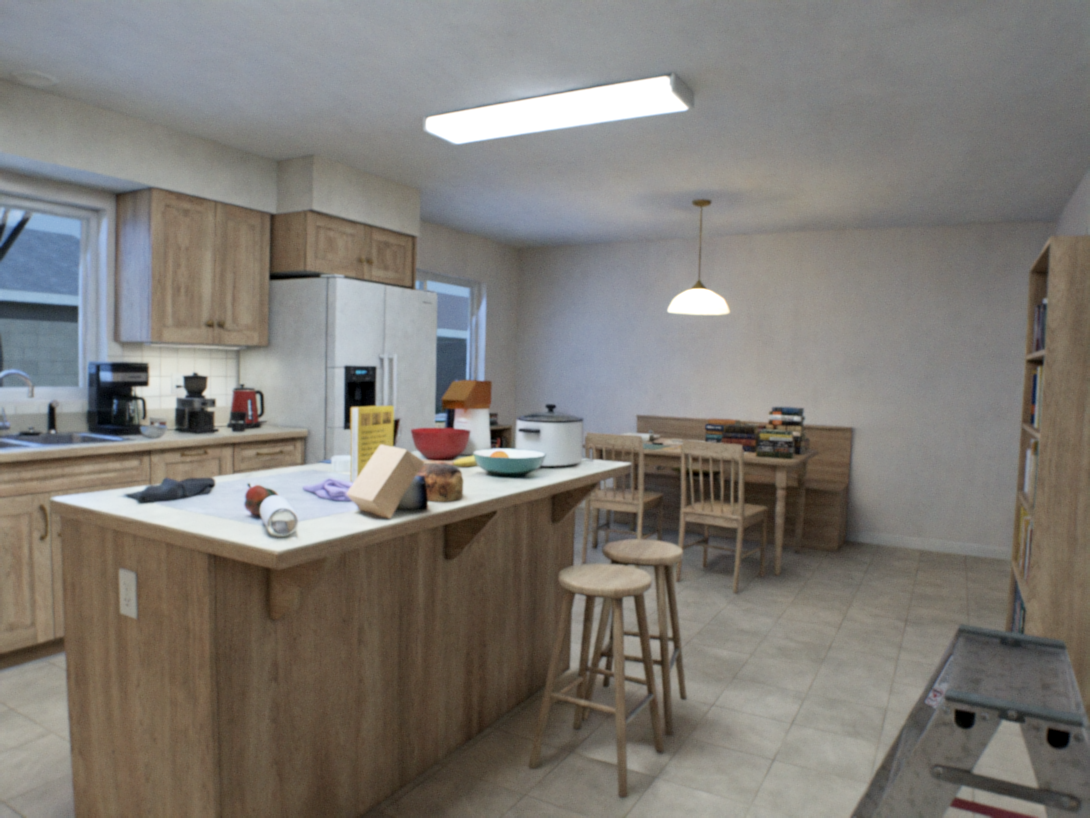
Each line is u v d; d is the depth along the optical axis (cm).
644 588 231.0
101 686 184.8
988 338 528.4
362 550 203.2
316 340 411.6
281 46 265.0
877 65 265.5
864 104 305.6
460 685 247.7
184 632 165.8
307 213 411.2
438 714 237.6
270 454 391.3
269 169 417.1
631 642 352.5
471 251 652.4
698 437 634.9
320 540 157.3
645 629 243.8
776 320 603.4
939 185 428.8
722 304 489.8
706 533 490.2
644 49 261.8
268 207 418.3
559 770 236.4
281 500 165.6
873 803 162.5
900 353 558.4
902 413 559.3
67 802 204.7
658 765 240.8
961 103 297.6
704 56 265.7
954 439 542.1
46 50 265.6
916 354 552.9
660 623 265.4
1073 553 261.5
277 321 426.6
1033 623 268.5
